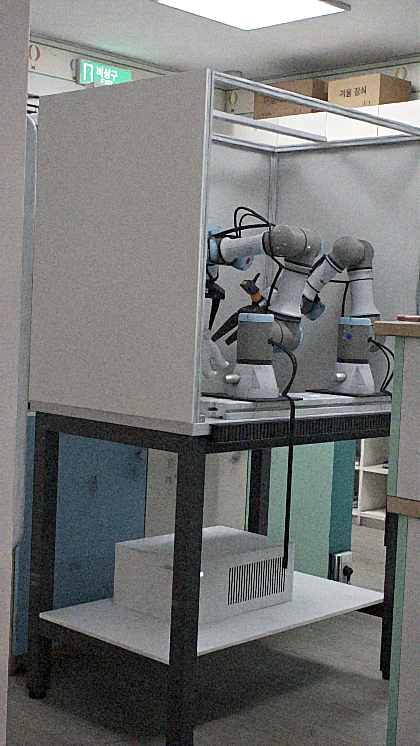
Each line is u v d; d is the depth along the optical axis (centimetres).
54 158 275.2
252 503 348.9
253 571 294.3
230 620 285.3
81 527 315.3
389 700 188.6
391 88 540.2
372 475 545.7
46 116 277.3
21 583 301.4
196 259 241.2
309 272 277.8
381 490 552.2
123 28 529.2
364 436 293.8
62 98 272.8
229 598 287.9
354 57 567.8
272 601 301.3
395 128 292.4
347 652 338.2
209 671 314.8
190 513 246.2
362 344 296.2
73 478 311.9
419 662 184.2
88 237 266.5
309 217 338.6
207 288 297.2
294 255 269.1
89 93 265.6
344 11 473.8
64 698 288.3
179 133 244.4
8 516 82.1
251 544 301.7
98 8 495.3
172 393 247.0
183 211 243.8
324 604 305.1
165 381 248.5
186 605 247.4
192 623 249.3
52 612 285.4
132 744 260.1
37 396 281.3
